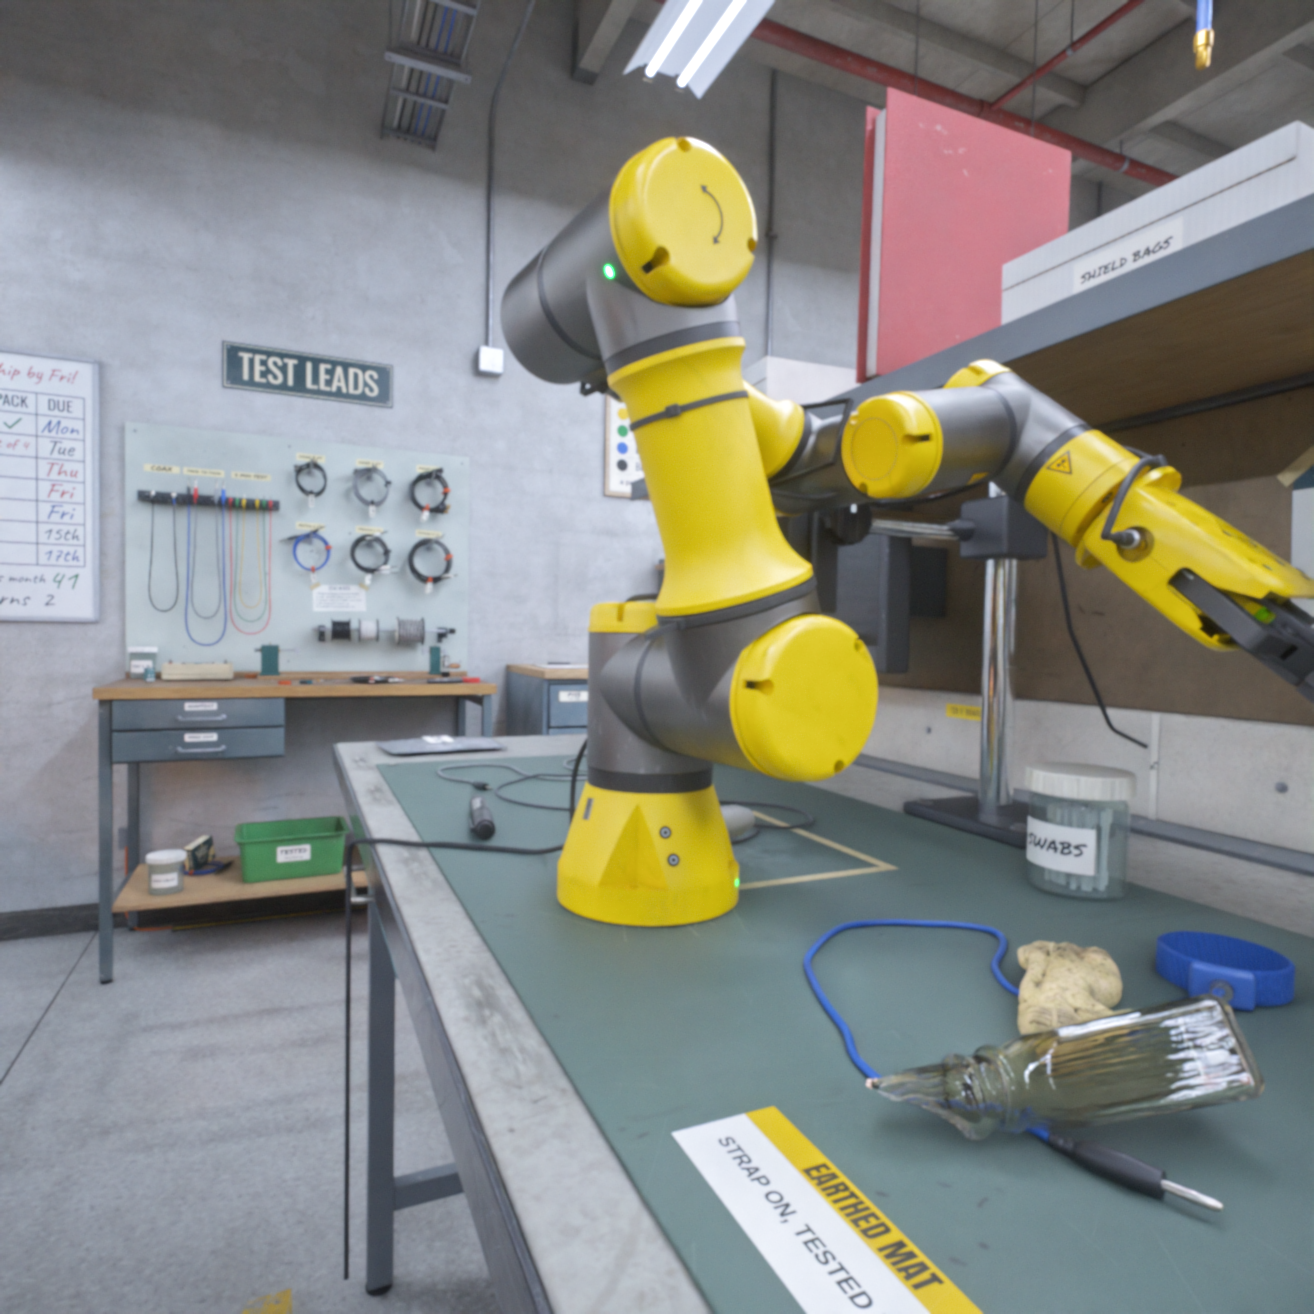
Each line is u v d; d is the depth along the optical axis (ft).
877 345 2.771
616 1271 0.789
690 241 1.240
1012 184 2.965
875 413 1.601
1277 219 1.664
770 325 12.727
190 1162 5.386
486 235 10.965
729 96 12.387
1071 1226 0.847
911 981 1.443
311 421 10.163
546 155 11.262
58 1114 5.886
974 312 2.920
